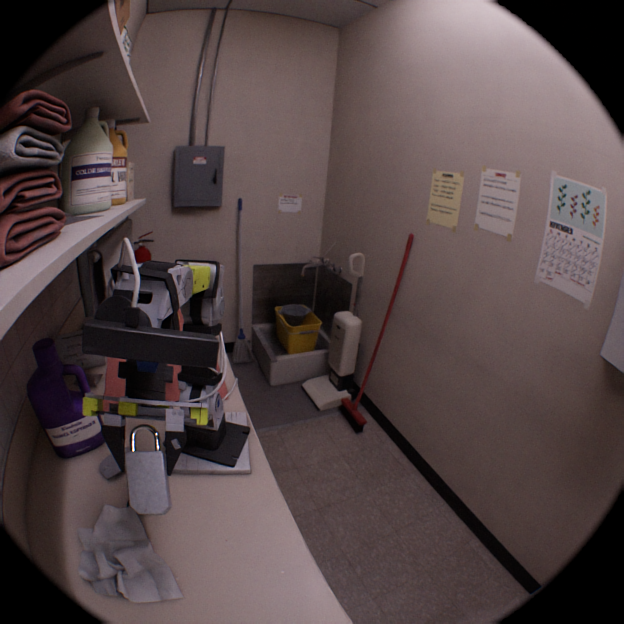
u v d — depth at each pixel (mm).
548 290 902
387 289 1881
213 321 580
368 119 1801
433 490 1489
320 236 2652
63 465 498
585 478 629
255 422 1976
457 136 1186
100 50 254
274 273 2629
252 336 2799
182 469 575
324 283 2669
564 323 839
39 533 289
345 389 2249
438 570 984
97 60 290
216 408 595
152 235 2109
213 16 1429
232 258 2436
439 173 1351
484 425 1218
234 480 587
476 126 1064
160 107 1718
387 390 1949
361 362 2227
